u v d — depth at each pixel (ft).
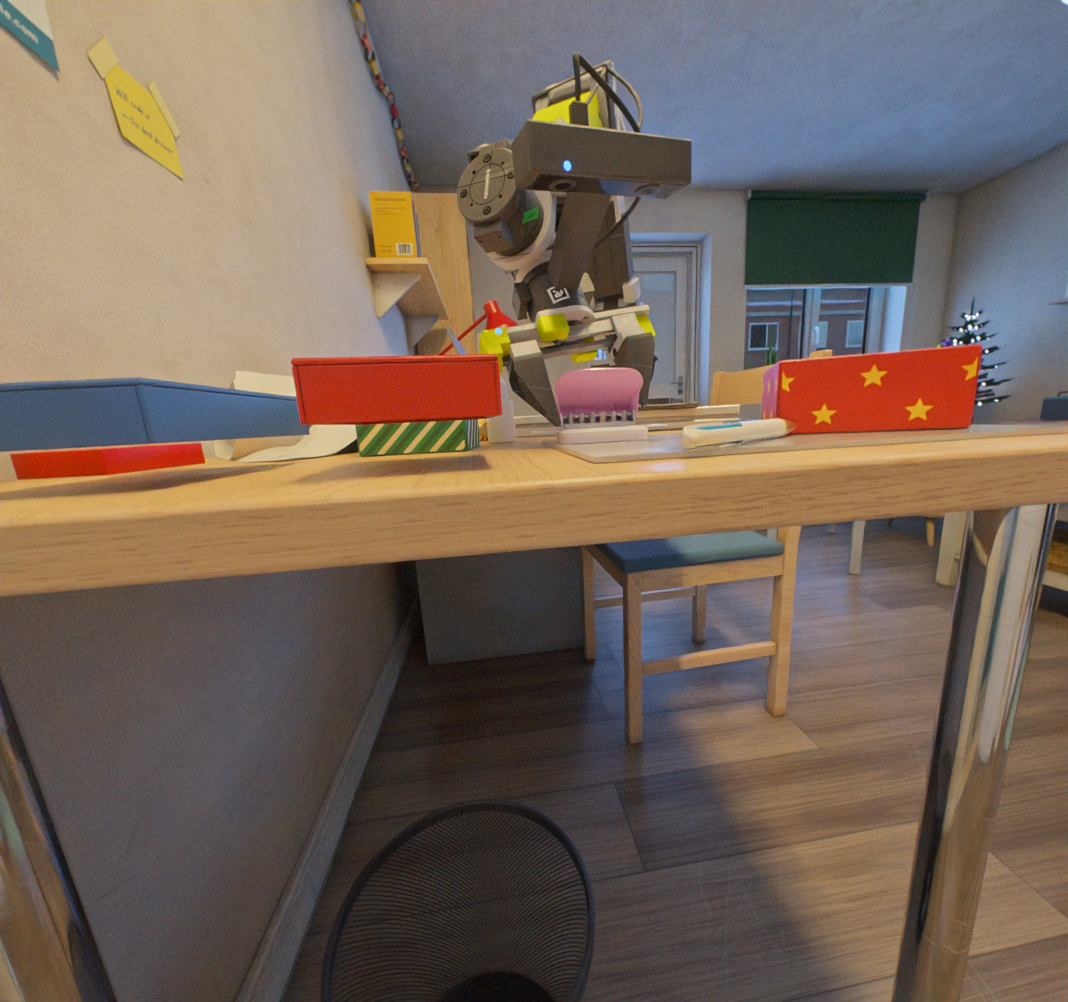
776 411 1.021
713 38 6.211
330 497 0.514
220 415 0.770
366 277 4.653
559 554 4.610
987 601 0.919
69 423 0.611
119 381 0.605
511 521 0.545
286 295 2.694
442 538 0.538
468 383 0.667
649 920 2.195
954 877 1.052
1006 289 10.455
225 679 1.829
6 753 0.729
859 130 8.461
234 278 2.134
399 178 7.327
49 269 1.216
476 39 6.029
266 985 1.863
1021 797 2.765
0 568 0.477
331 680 2.913
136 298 1.516
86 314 1.319
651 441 1.058
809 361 0.973
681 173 0.989
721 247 10.760
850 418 0.971
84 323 1.310
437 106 7.250
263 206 2.488
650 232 10.463
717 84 7.085
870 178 10.278
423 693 4.172
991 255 10.704
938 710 1.049
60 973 0.793
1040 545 0.866
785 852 2.497
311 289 3.102
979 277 10.998
